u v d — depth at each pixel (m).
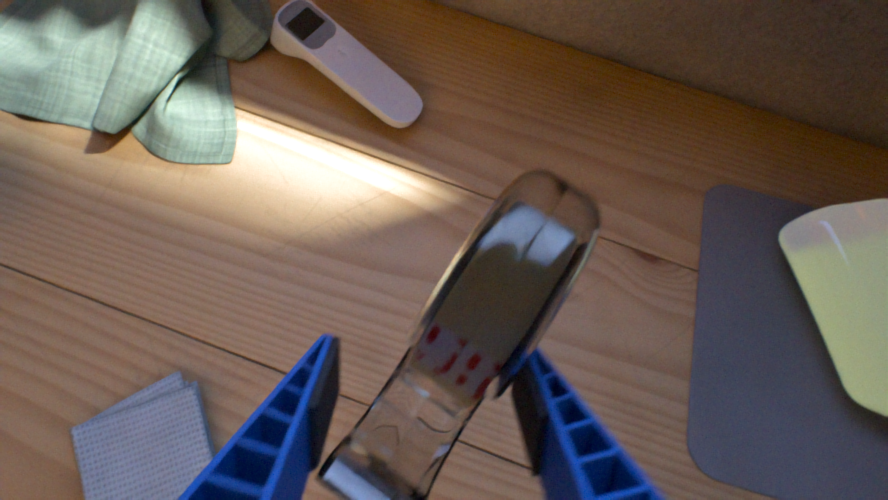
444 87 0.445
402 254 0.381
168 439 0.311
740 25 0.409
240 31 0.422
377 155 0.412
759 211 0.419
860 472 0.344
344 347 0.350
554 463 0.107
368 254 0.378
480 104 0.440
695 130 0.448
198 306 0.354
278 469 0.091
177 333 0.346
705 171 0.432
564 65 0.465
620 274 0.388
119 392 0.328
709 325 0.376
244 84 0.429
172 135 0.391
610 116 0.447
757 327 0.379
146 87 0.384
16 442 0.313
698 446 0.342
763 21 0.400
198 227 0.376
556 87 0.454
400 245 0.383
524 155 0.424
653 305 0.381
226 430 0.324
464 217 0.397
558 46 0.473
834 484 0.340
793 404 0.359
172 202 0.382
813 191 0.432
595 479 0.100
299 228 0.382
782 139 0.451
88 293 0.351
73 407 0.323
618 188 0.418
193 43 0.397
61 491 0.305
